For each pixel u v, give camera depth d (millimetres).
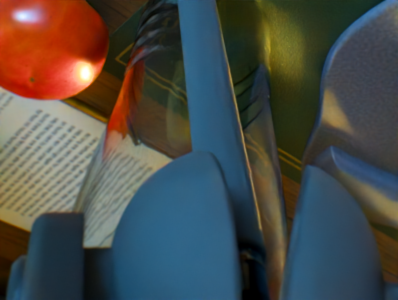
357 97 333
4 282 518
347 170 360
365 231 80
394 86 326
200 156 85
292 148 375
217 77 130
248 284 90
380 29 300
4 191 425
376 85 326
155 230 75
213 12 154
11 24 262
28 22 262
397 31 301
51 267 71
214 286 68
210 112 120
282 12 305
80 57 271
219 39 144
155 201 79
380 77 322
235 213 99
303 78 335
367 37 304
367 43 307
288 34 314
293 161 384
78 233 78
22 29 262
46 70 268
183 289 69
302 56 324
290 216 425
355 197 375
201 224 73
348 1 298
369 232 81
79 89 285
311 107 350
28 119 372
